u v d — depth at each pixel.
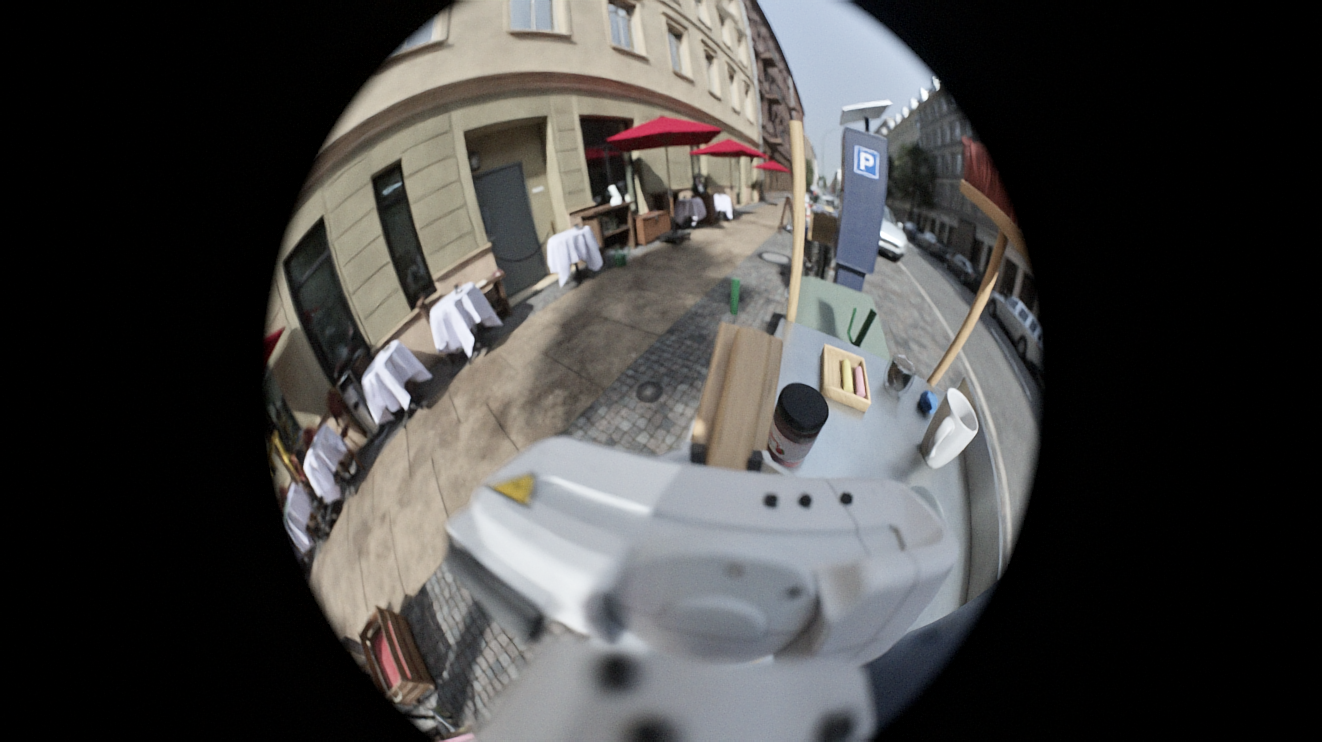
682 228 5.439
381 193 1.610
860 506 0.064
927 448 0.183
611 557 0.054
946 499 0.139
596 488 0.085
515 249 3.425
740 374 0.150
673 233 4.521
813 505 0.072
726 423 0.142
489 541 0.058
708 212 5.604
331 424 1.012
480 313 2.216
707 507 0.077
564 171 3.161
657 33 2.505
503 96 1.644
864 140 0.610
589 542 0.058
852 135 0.645
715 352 0.182
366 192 0.792
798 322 0.951
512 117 1.976
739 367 0.152
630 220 4.143
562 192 3.328
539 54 1.511
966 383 0.186
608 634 0.051
